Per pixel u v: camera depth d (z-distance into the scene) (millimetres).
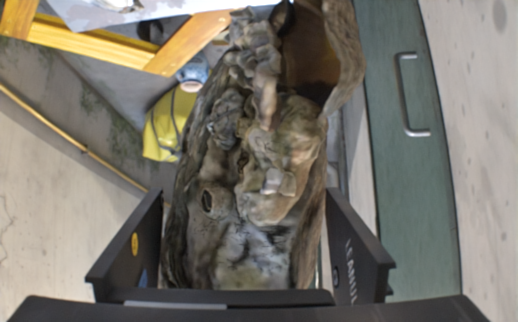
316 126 114
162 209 165
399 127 1052
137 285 121
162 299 93
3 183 1629
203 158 157
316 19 132
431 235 777
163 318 79
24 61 1816
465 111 541
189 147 163
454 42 556
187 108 2390
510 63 383
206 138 156
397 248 1152
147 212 140
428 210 798
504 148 418
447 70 604
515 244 389
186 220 161
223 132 143
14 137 1735
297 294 98
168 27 2019
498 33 402
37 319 72
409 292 984
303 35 133
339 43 106
